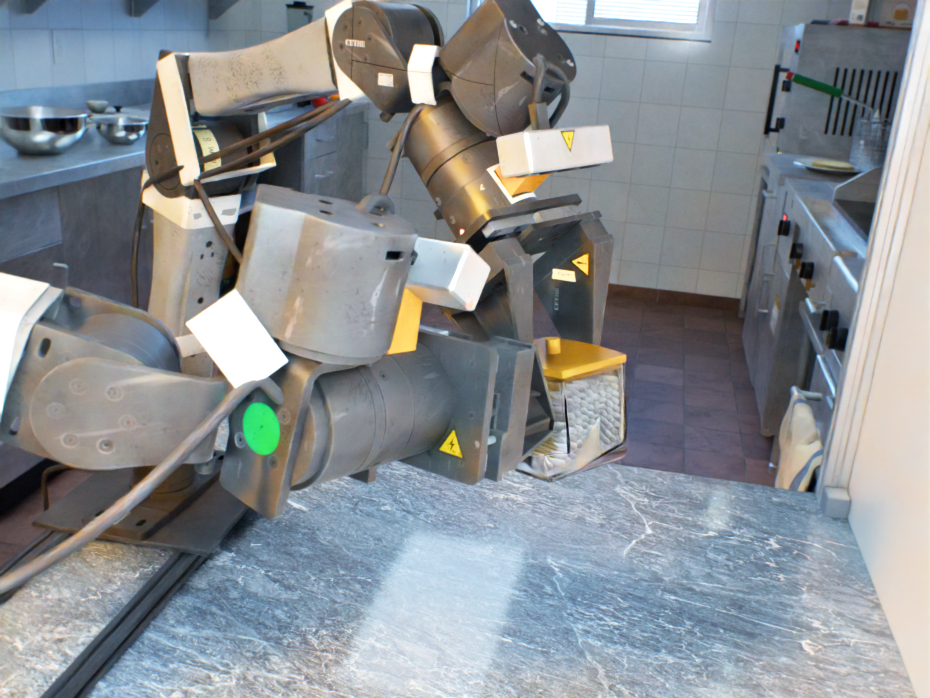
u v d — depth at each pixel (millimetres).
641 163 4648
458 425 475
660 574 961
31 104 3235
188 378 380
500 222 589
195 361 913
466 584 921
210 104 762
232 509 977
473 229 588
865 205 2579
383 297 393
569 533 1027
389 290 394
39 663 773
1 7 2962
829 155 3628
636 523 1057
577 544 1006
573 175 4738
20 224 2294
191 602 865
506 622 867
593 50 4529
